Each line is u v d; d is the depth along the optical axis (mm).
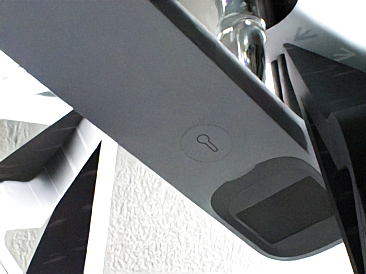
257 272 439
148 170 441
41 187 133
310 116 152
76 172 150
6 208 119
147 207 427
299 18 310
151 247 414
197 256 425
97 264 154
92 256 152
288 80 329
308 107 142
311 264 461
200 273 420
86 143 157
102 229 160
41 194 132
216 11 276
